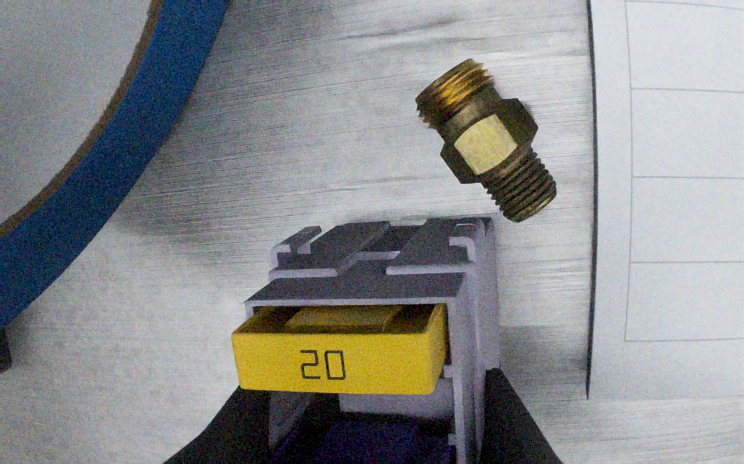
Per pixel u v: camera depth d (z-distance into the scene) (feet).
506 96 0.438
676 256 0.402
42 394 0.636
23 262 0.401
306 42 0.470
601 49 0.388
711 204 0.387
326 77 0.472
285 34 0.473
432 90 0.400
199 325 0.551
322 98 0.476
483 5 0.428
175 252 0.542
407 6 0.444
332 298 0.317
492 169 0.397
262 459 0.331
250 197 0.510
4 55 0.419
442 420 0.359
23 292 0.418
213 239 0.528
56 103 0.408
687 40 0.369
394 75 0.457
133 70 0.410
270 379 0.295
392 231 0.471
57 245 0.434
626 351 0.425
